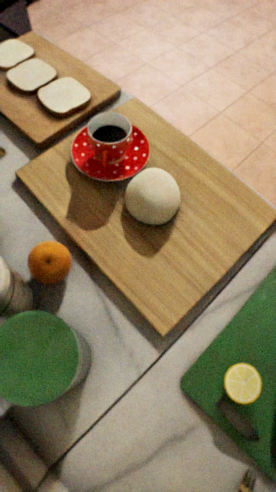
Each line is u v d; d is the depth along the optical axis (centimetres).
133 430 40.0
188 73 207.5
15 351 30.4
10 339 30.9
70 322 46.1
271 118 192.0
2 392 28.5
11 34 83.8
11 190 55.8
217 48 223.3
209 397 41.4
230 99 197.7
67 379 29.4
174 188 50.3
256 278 50.3
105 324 46.2
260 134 185.0
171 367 43.9
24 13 178.6
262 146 180.7
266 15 251.4
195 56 217.0
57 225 53.1
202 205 54.1
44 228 52.7
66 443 38.9
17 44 70.1
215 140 180.7
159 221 49.9
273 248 52.8
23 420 39.9
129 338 45.5
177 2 252.3
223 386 42.1
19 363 29.9
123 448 39.0
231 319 47.0
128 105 64.2
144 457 38.6
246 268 51.0
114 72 204.5
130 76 203.2
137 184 50.1
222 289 50.4
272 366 43.4
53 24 229.6
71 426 39.9
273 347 44.6
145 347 45.0
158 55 215.3
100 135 54.1
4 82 65.6
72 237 50.6
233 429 39.6
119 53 214.5
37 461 36.3
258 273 50.7
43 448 38.5
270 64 218.3
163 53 216.7
